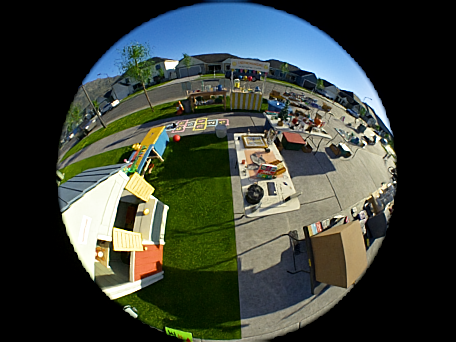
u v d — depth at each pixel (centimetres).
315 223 74.5
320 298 54.7
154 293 72.9
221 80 410.4
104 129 420.9
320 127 192.1
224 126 255.6
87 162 227.1
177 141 249.6
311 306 50.6
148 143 189.2
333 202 157.0
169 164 211.1
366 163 240.7
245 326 49.7
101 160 232.1
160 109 433.7
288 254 115.5
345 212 77.2
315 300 55.7
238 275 103.6
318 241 58.4
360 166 225.2
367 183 177.4
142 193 94.1
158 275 84.6
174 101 492.6
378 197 63.3
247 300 79.2
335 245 40.6
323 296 55.0
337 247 38.3
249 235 137.5
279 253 118.3
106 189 50.7
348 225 43.1
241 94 320.4
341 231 40.0
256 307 70.6
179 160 219.6
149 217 93.2
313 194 171.6
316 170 207.4
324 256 46.9
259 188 87.3
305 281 83.5
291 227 139.9
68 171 199.1
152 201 104.4
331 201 158.9
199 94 309.3
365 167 224.3
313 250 61.0
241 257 119.1
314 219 142.7
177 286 87.5
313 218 144.0
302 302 61.1
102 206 44.4
